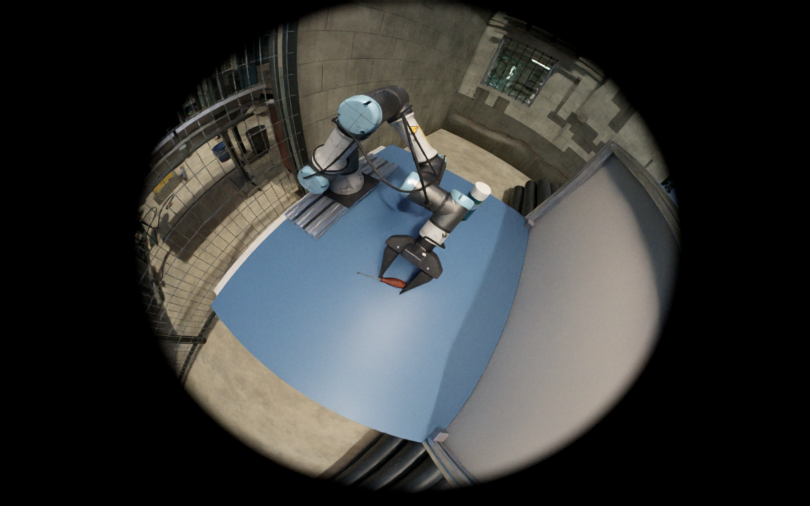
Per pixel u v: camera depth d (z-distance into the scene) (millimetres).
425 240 423
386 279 509
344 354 403
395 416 331
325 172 370
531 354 333
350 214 612
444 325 496
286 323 403
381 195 680
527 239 744
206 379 500
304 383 332
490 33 885
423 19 478
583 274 330
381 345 436
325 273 499
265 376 734
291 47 276
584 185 464
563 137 1664
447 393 390
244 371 692
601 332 190
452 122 2486
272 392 686
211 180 1311
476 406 331
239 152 1600
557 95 1227
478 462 140
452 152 2299
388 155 817
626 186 246
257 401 600
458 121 2420
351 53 528
